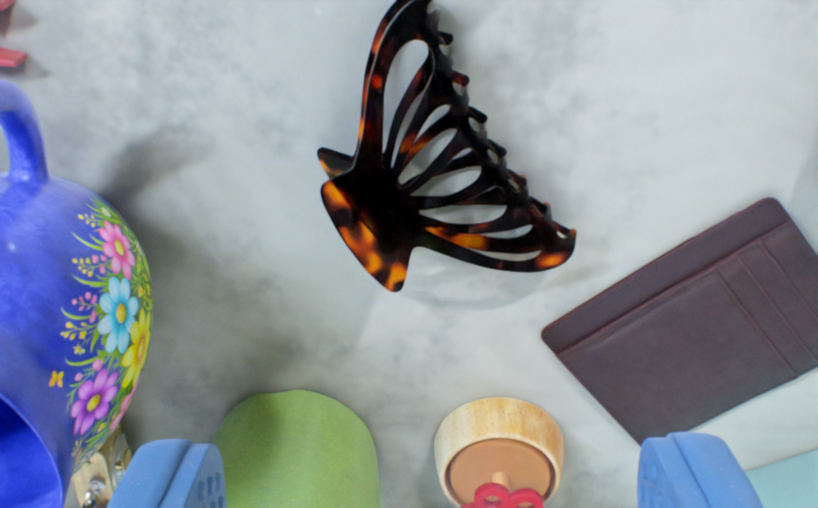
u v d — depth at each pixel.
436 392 0.372
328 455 0.339
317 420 0.355
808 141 0.300
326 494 0.318
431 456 0.393
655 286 0.333
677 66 0.288
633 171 0.310
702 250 0.322
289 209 0.327
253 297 0.350
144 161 0.319
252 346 0.364
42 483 0.294
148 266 0.344
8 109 0.254
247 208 0.327
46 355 0.247
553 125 0.302
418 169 0.314
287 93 0.301
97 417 0.268
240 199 0.325
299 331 0.358
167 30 0.291
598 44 0.286
